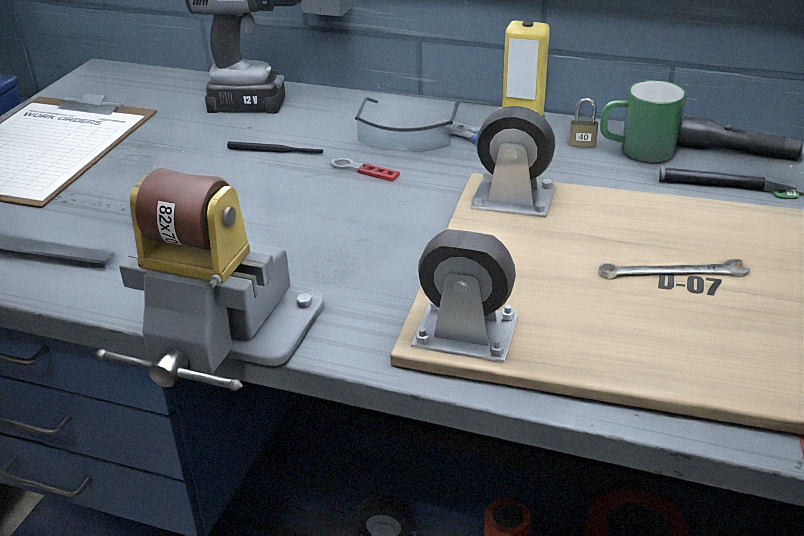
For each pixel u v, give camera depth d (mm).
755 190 1246
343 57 1536
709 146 1336
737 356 934
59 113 1497
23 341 1158
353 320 1032
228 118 1476
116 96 1560
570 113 1457
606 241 1113
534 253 1097
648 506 1623
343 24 1502
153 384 1119
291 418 1898
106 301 1074
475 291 917
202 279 887
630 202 1185
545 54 1337
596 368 925
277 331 996
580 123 1350
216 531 1662
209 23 1585
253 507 1706
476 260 903
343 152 1369
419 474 1762
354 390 955
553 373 921
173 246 916
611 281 1046
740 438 867
